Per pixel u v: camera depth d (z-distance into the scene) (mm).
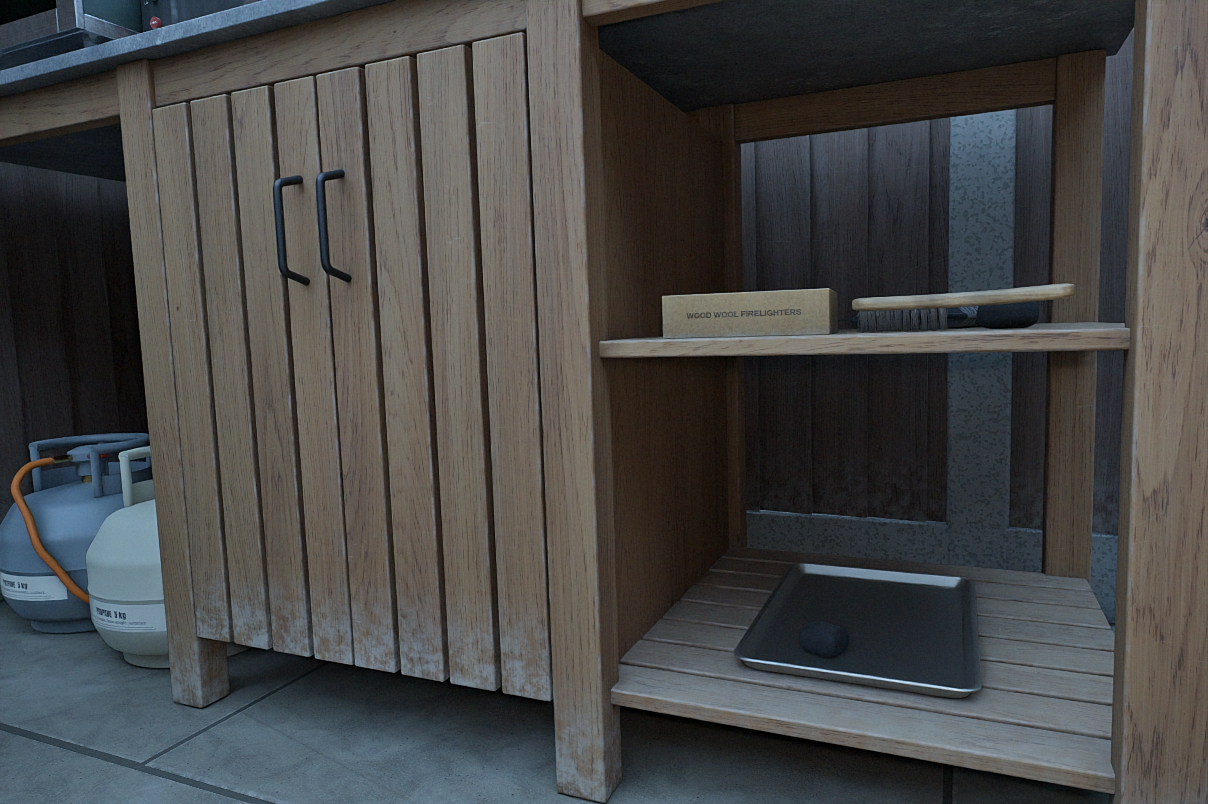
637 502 972
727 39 1007
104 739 1020
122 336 1810
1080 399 1137
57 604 1353
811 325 766
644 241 985
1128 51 1199
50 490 1441
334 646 977
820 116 1250
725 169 1310
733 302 790
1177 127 581
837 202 1396
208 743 998
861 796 847
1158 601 617
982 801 828
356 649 962
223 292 991
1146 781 633
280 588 1004
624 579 936
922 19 961
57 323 1672
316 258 925
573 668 840
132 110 1023
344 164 894
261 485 999
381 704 1090
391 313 889
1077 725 746
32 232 1628
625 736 985
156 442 1071
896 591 1125
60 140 1399
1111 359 1250
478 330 847
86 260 1729
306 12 883
